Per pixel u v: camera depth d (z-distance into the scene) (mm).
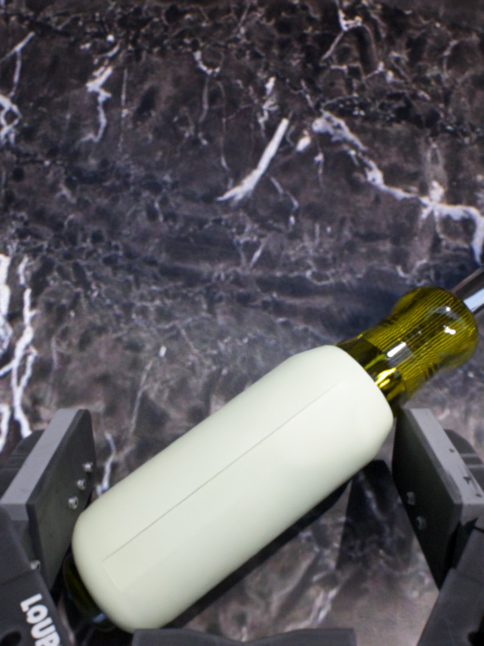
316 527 142
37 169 175
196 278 164
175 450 123
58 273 164
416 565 139
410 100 183
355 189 173
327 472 119
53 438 117
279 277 164
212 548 113
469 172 174
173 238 168
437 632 66
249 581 139
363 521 143
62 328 159
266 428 118
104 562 111
